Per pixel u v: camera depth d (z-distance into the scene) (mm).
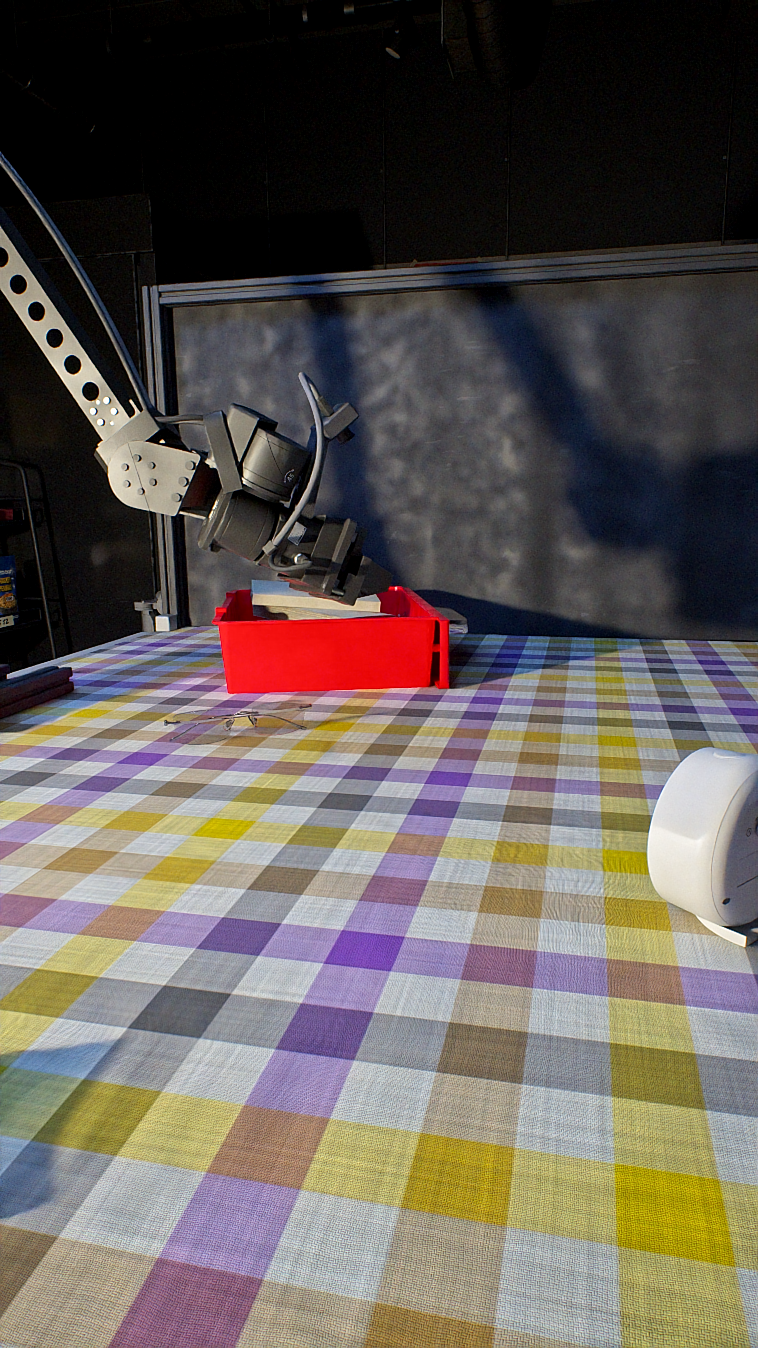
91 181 5967
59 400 2524
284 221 5730
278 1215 280
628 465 1331
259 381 1435
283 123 5605
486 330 1337
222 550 1516
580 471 1349
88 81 5832
